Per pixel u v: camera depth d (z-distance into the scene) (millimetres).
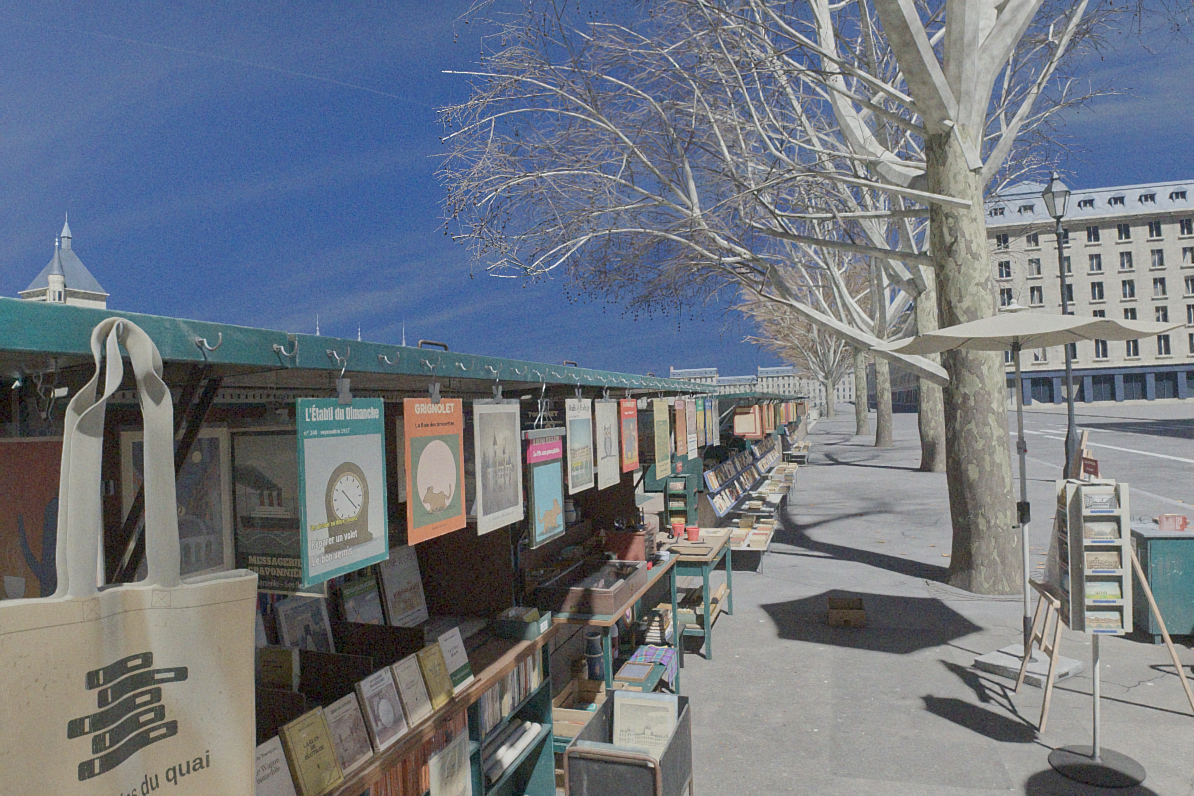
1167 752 3280
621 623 4784
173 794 799
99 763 683
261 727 1966
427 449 1355
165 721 809
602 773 2246
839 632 5483
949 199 6462
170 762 805
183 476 1602
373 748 1953
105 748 693
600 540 4665
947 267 6692
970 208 6565
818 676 4615
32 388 1245
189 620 824
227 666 855
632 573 3513
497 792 2927
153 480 796
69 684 666
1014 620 5497
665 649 4345
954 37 6462
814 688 4421
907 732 3743
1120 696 3963
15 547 881
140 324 818
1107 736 3505
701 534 5907
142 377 774
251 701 881
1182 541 4670
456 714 2204
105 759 691
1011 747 3487
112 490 998
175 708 820
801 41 7355
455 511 1443
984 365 6432
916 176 7306
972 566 6419
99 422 729
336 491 1098
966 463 6488
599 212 7037
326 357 1132
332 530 1084
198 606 831
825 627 5625
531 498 1800
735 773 3425
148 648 805
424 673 2207
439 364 1463
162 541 809
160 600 815
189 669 827
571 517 4898
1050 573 3934
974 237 6553
